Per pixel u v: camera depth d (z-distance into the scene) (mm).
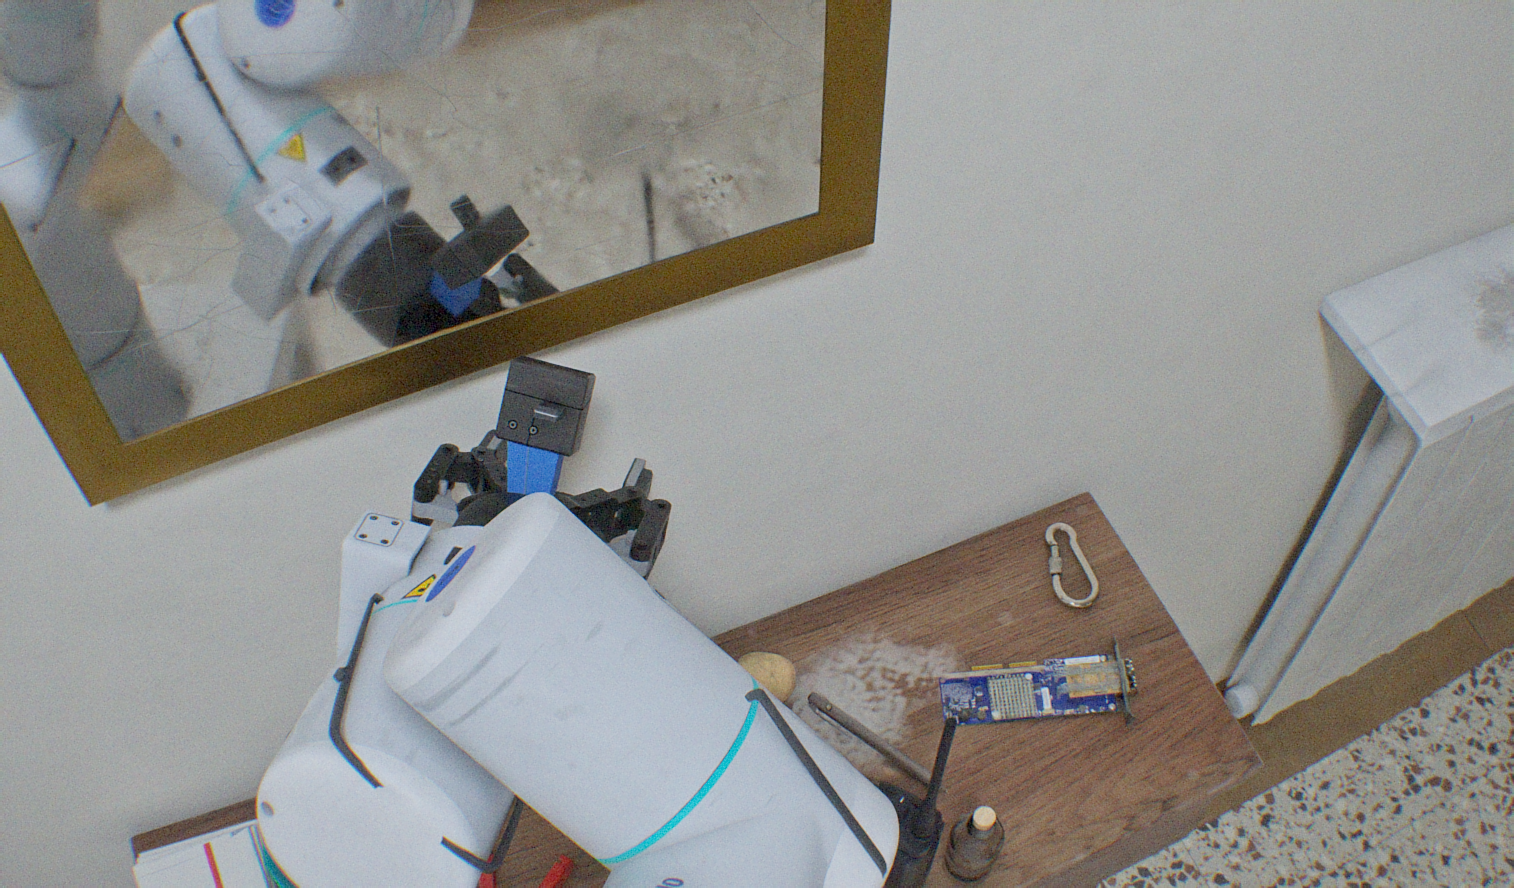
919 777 1071
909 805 927
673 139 719
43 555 772
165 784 1013
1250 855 1837
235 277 661
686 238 778
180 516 802
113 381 672
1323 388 1334
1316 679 1742
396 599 629
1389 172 1083
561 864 1016
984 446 1131
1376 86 982
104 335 647
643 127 704
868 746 1098
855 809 561
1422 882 1793
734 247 796
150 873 997
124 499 770
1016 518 1249
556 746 516
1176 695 1121
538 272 750
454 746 551
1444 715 1957
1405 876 1801
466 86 638
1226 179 992
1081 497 1241
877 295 927
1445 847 1824
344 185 650
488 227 711
